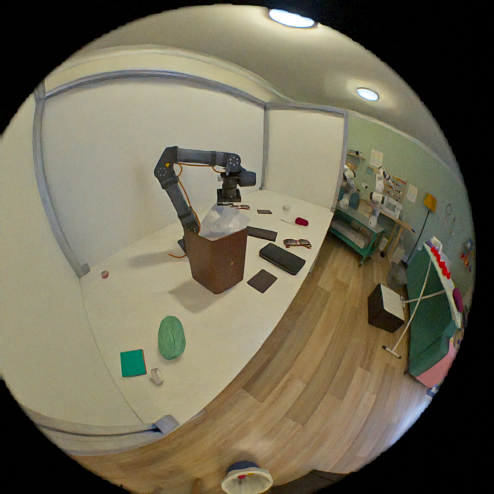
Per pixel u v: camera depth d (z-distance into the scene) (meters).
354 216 1.640
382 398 0.386
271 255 0.643
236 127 0.946
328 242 2.168
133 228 0.760
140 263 0.652
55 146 0.248
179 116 0.620
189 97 0.576
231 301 0.500
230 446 0.455
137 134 0.527
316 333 1.086
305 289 1.477
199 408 0.245
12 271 0.082
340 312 1.207
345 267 1.702
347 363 0.805
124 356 0.323
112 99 0.317
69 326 0.240
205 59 0.676
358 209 1.914
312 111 0.800
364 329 1.000
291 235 0.819
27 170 0.143
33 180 0.204
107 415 0.120
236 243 0.442
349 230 1.860
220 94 0.683
